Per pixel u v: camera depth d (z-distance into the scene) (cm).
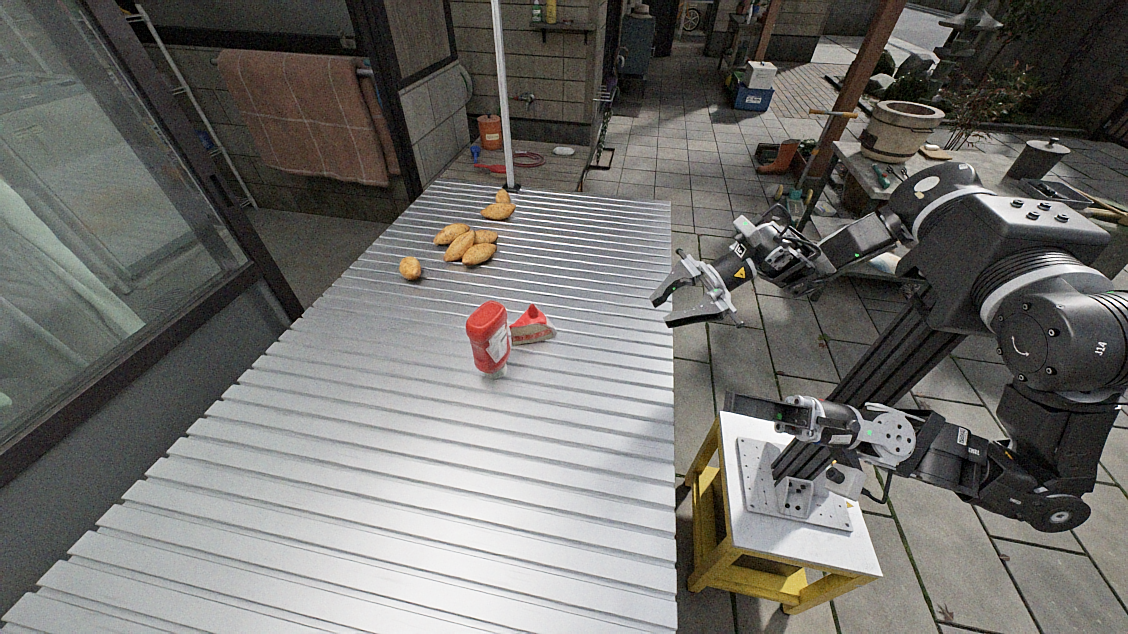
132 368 84.9
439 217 126.6
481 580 54.7
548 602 54.0
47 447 73.6
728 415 114.0
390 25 148.8
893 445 45.7
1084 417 41.3
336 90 195.8
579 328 91.0
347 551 57.1
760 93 470.0
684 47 783.3
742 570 113.5
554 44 290.2
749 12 508.4
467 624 52.1
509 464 67.0
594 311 95.5
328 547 57.5
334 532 58.9
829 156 296.4
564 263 109.4
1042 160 177.7
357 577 54.8
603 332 90.1
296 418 72.7
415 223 123.7
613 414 75.6
